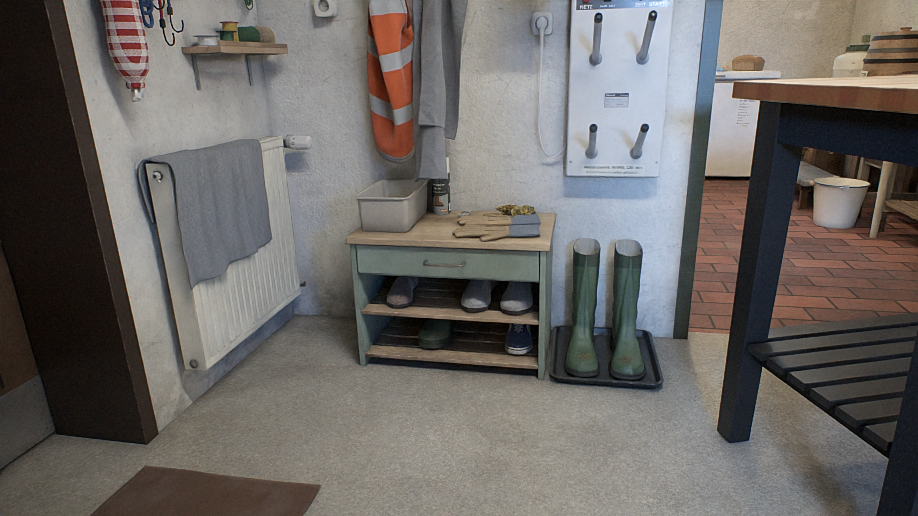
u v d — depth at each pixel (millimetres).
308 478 1459
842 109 1105
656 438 1580
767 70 4688
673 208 2002
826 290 2541
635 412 1698
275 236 2049
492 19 1924
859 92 1001
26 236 1460
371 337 2039
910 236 3257
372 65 1941
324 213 2262
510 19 1913
